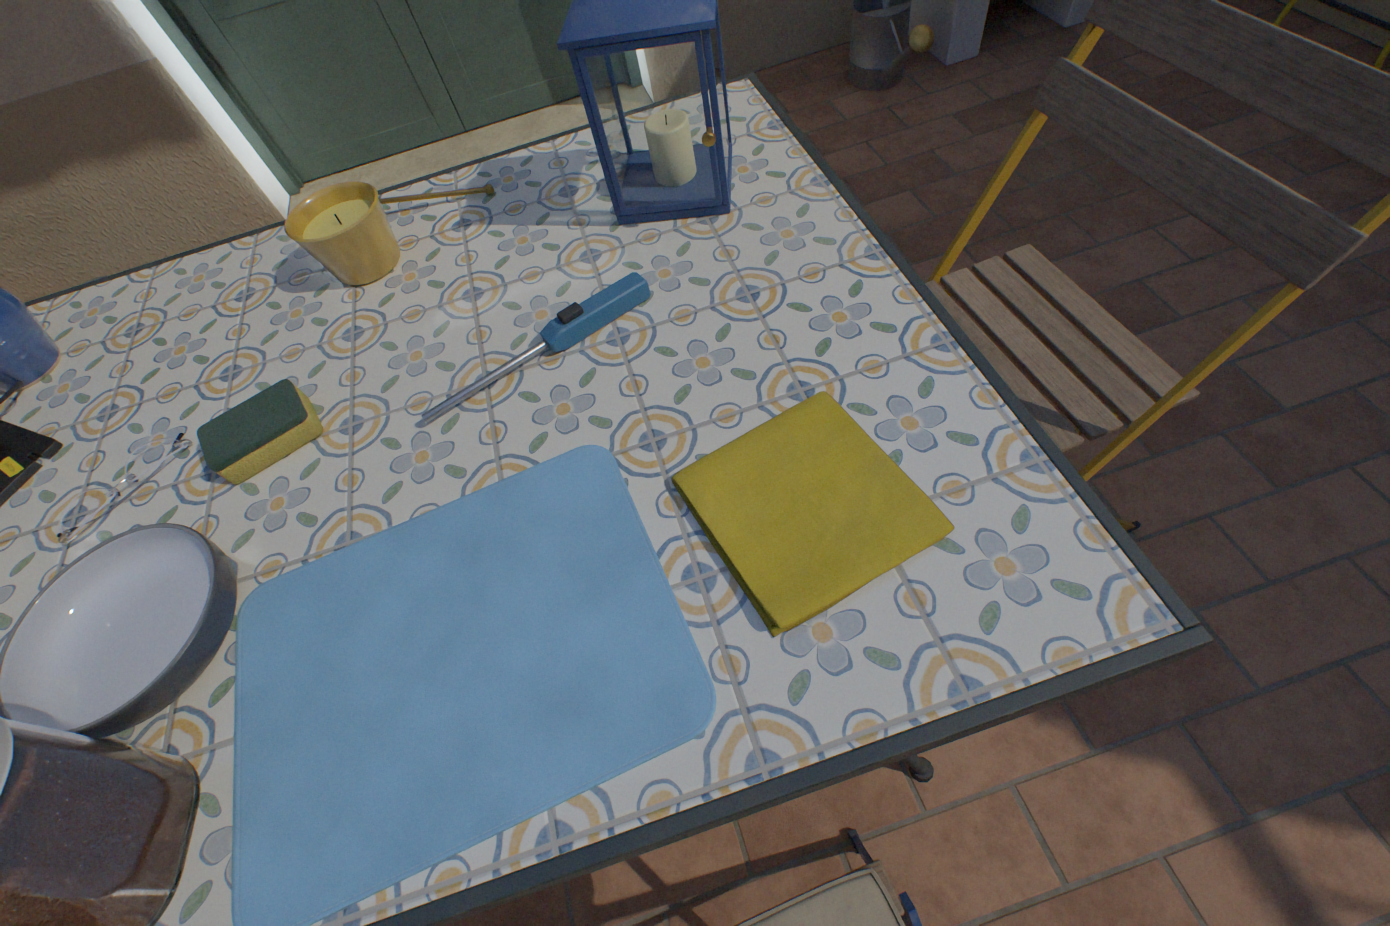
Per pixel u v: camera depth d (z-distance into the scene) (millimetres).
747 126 800
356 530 547
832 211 683
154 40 1842
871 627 434
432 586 500
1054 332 900
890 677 414
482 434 585
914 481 490
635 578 477
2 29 1689
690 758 406
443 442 587
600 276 683
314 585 518
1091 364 861
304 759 440
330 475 586
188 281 804
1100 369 854
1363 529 1126
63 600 522
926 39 1766
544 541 507
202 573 537
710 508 492
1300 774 949
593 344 628
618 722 421
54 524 607
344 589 511
